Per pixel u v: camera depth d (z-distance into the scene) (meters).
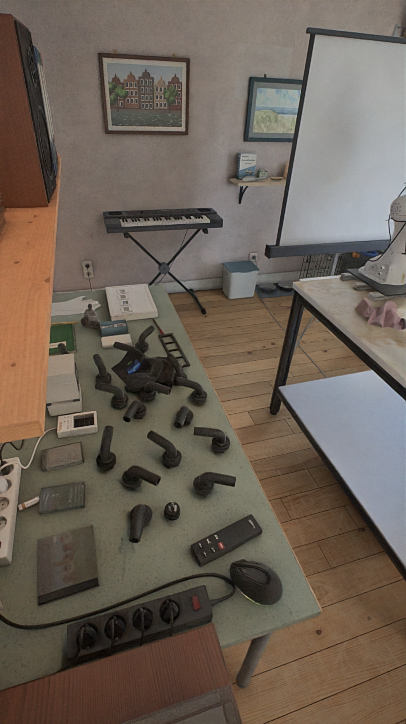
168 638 0.528
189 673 0.496
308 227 2.249
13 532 0.843
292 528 1.661
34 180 0.815
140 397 1.246
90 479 0.979
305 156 1.989
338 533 1.649
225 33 2.483
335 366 2.670
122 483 0.973
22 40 0.707
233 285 3.384
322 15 2.571
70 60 2.343
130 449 1.066
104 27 2.295
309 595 0.770
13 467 0.955
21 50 0.690
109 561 0.811
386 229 2.419
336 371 2.622
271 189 3.218
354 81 1.834
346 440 1.789
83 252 3.086
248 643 1.303
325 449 1.739
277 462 1.956
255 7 2.443
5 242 0.657
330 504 1.765
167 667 0.501
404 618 1.383
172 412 1.194
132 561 0.813
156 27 2.365
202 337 2.916
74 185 2.773
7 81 0.705
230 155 2.958
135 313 1.634
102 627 0.677
